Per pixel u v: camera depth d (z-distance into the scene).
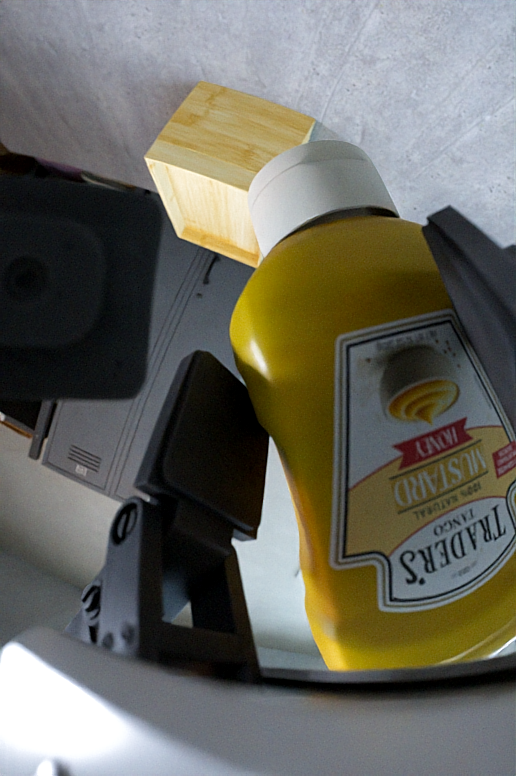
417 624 0.059
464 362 0.069
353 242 0.067
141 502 0.057
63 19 0.222
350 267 0.065
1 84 0.351
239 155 0.340
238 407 0.085
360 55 0.234
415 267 0.067
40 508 1.433
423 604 0.060
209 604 0.059
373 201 0.071
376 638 0.059
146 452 0.063
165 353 1.075
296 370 0.066
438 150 0.321
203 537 0.061
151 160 0.338
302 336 0.066
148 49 0.281
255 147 0.342
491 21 0.142
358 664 0.058
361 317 0.066
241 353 0.073
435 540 0.062
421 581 0.061
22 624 1.027
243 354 0.073
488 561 0.063
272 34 0.236
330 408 0.065
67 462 1.028
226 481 0.070
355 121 0.332
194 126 0.331
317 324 0.066
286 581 1.667
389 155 0.368
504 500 0.066
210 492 0.065
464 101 0.237
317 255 0.066
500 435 0.069
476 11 0.140
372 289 0.065
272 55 0.266
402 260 0.067
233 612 0.055
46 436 1.060
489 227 0.407
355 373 0.065
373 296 0.066
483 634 0.058
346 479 0.064
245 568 1.626
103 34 0.254
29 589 1.251
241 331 0.072
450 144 0.303
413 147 0.335
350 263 0.065
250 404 0.090
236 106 0.337
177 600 0.060
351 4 0.178
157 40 0.264
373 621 0.060
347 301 0.065
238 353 0.075
